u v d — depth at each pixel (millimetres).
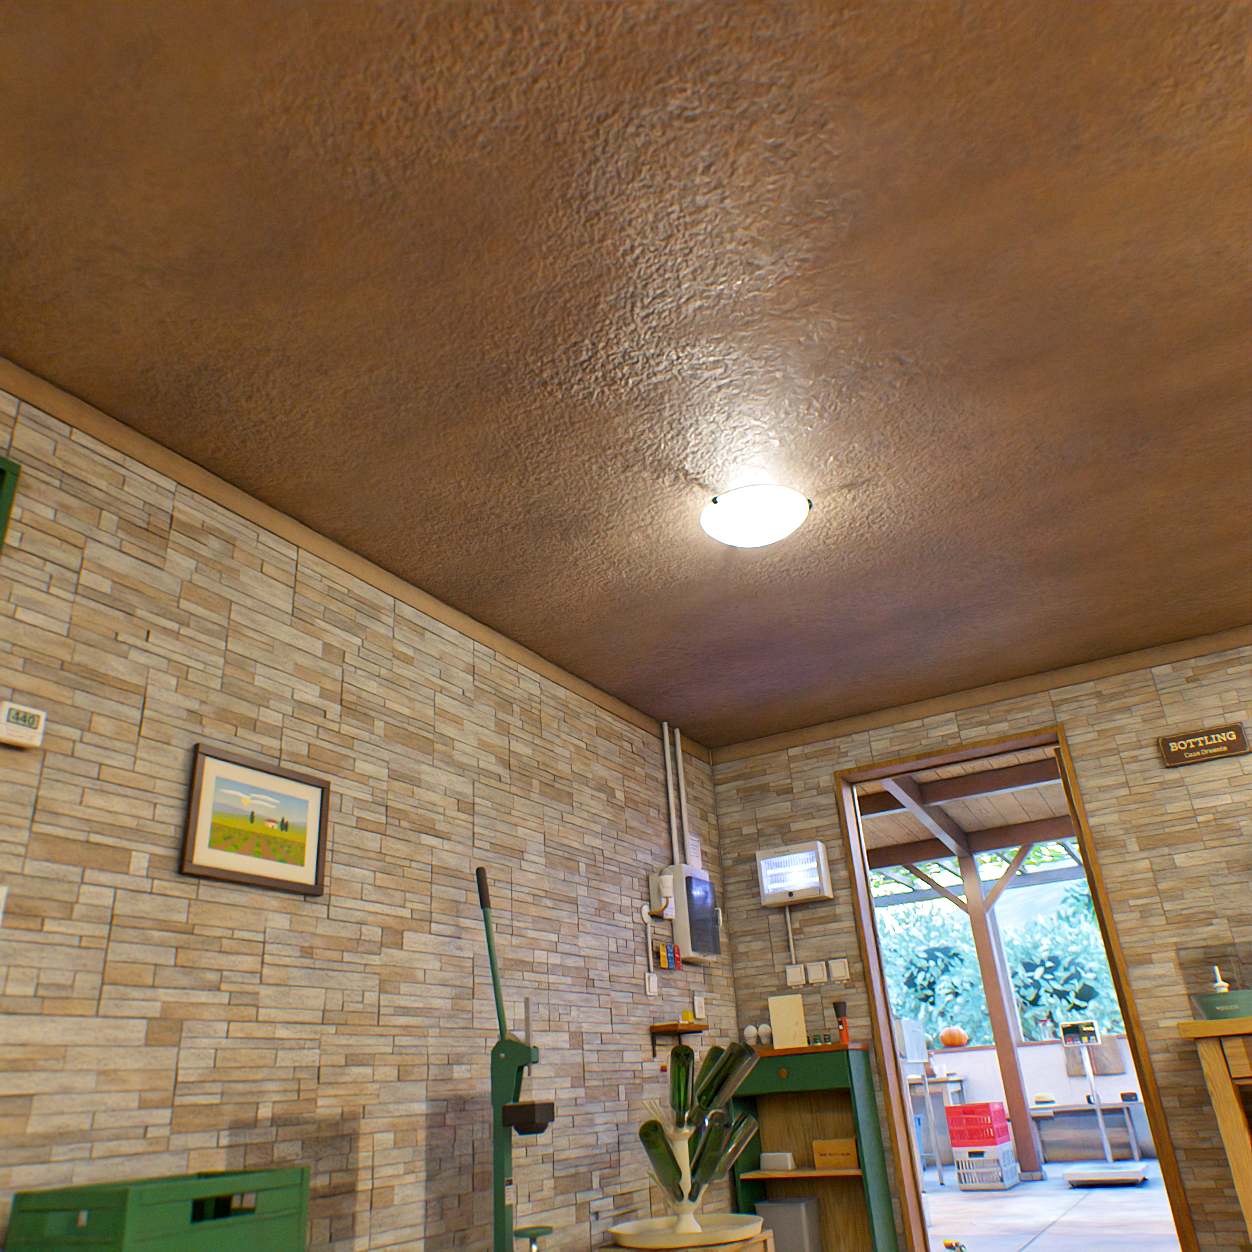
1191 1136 3557
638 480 2794
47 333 2139
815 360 2380
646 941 3975
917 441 2710
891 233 2038
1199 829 3869
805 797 4704
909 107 1777
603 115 1752
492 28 1598
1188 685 4056
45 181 1799
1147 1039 3718
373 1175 2484
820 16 1615
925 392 2519
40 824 1993
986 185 1944
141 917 2129
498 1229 2592
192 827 2270
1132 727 4109
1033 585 3563
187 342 2190
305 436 2518
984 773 7408
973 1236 5209
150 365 2248
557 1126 3174
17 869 1931
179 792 2289
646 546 3132
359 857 2728
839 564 3324
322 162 1801
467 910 3068
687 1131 3187
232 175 1813
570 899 3578
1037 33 1665
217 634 2509
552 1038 3272
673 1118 3219
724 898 4724
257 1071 2274
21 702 2024
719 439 2643
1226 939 3703
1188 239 2106
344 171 1821
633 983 3802
